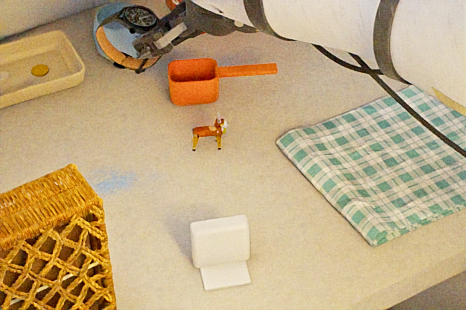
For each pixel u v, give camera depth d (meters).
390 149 1.366
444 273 1.265
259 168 1.354
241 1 0.967
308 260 1.249
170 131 1.403
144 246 1.268
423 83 0.856
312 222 1.290
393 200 1.305
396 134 1.385
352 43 0.906
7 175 1.352
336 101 1.439
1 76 1.475
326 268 1.241
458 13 0.812
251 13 0.963
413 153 1.360
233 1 0.975
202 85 1.413
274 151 1.375
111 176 1.348
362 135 1.384
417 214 1.285
